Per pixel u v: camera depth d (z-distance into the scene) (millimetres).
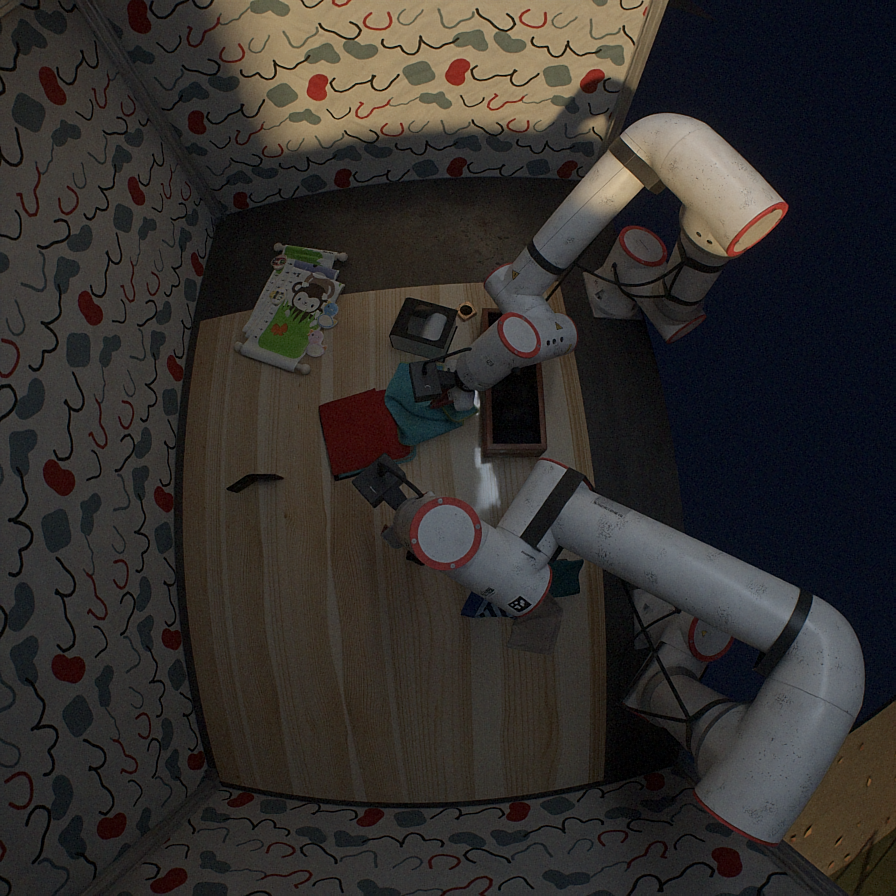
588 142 890
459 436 891
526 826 620
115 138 495
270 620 815
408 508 486
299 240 1006
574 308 954
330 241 1002
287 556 843
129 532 682
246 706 771
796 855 279
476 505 863
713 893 297
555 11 489
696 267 513
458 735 764
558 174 1031
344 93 703
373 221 1013
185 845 454
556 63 635
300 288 958
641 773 728
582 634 806
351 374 921
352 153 911
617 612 815
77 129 384
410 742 761
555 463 488
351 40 553
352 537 851
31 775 265
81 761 371
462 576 453
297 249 967
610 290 871
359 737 762
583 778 732
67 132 364
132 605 649
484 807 713
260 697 777
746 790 208
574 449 884
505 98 756
